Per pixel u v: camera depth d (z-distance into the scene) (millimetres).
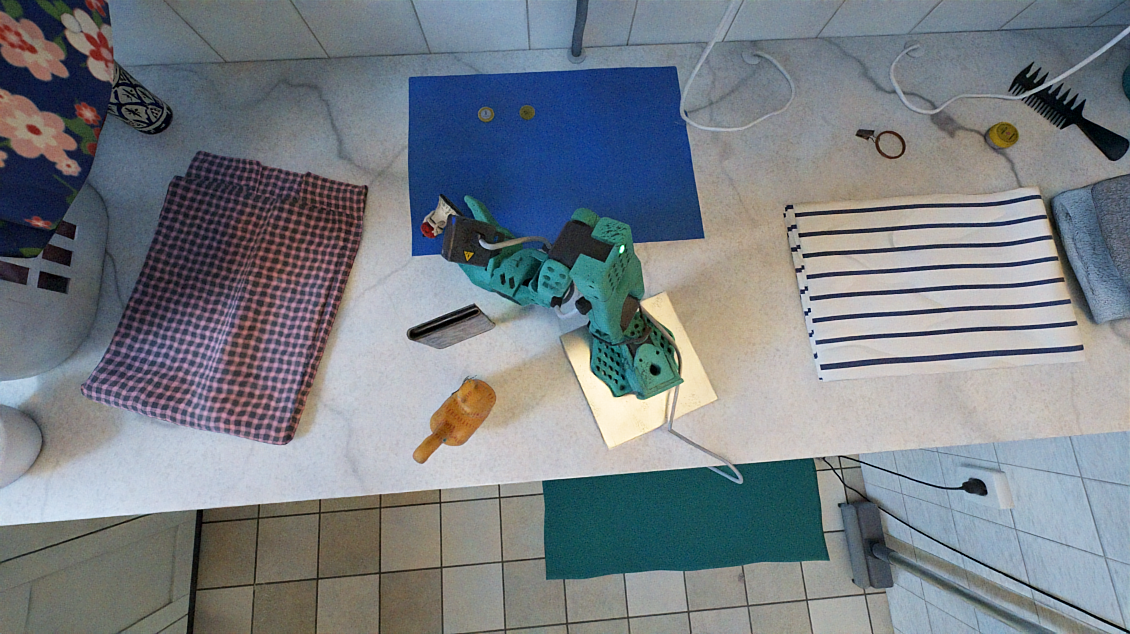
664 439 493
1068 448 813
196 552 1255
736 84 588
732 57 596
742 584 1292
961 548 1044
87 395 463
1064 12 597
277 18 515
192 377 481
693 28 577
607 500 1320
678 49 596
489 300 519
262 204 529
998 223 550
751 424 499
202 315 497
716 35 446
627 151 561
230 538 1276
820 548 1307
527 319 516
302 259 513
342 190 533
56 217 235
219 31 527
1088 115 594
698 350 514
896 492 1232
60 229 495
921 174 569
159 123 538
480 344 508
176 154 544
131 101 499
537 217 540
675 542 1300
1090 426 510
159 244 509
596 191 549
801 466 1351
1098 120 593
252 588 1252
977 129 585
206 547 1270
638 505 1321
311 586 1258
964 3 569
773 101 584
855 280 531
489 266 441
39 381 486
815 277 528
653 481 1335
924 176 569
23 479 465
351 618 1244
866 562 1245
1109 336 533
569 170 555
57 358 477
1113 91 603
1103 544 771
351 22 528
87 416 480
